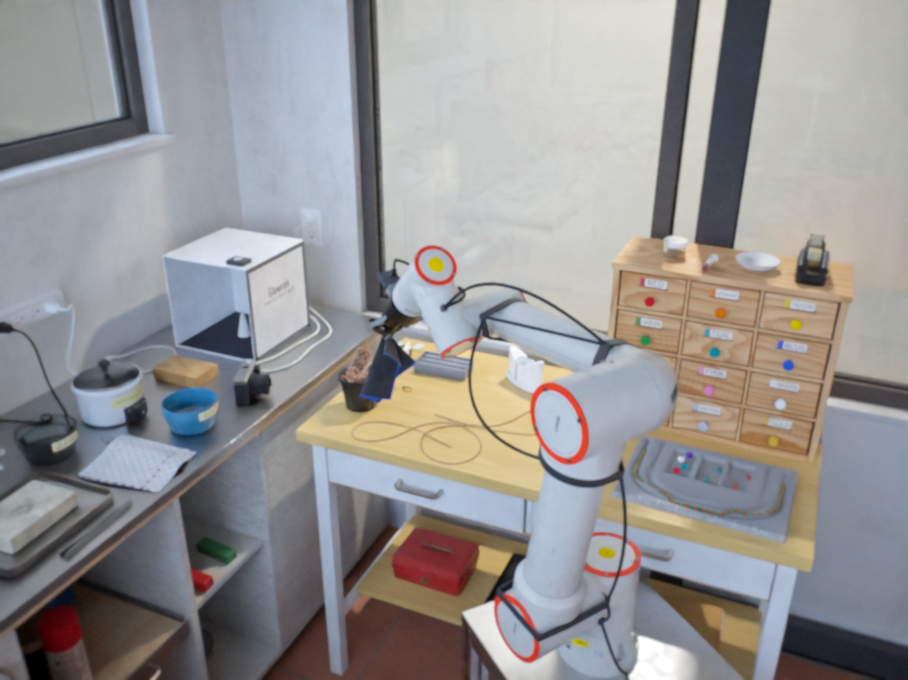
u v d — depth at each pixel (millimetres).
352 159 2293
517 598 1325
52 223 1892
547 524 1224
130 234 2117
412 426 1881
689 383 1801
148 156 2127
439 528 2424
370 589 2190
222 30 2299
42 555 1403
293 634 2206
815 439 1736
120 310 2131
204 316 2240
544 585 1282
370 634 2323
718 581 1608
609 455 1127
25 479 1580
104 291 2070
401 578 2219
